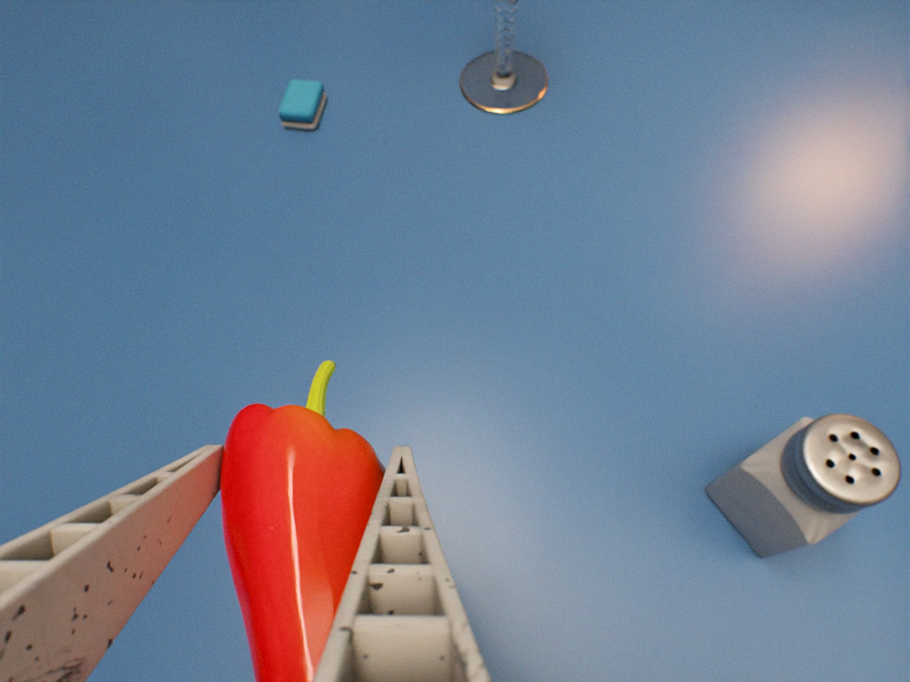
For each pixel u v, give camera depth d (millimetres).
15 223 459
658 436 361
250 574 119
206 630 329
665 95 478
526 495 350
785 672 305
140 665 323
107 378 398
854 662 305
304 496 122
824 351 378
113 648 328
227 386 391
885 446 256
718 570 327
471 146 466
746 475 294
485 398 377
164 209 457
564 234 427
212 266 432
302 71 513
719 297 398
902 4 507
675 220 426
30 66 536
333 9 546
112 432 382
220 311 415
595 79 490
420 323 403
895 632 310
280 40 532
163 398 390
